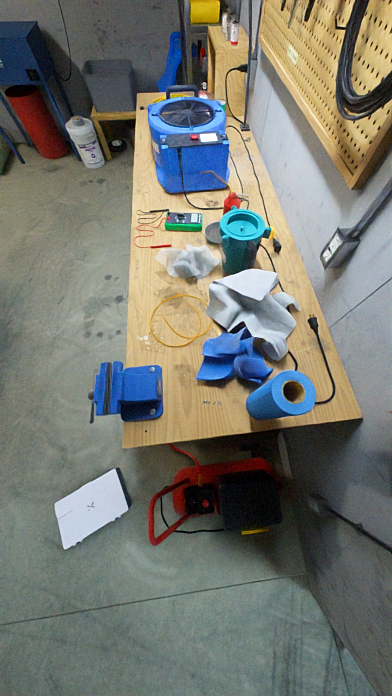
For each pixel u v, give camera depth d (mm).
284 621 1076
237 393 652
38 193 2436
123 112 2378
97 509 1197
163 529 1219
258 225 684
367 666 730
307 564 1136
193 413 627
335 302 702
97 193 2449
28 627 1057
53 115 2666
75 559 1162
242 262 771
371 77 472
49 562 1156
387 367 534
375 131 476
